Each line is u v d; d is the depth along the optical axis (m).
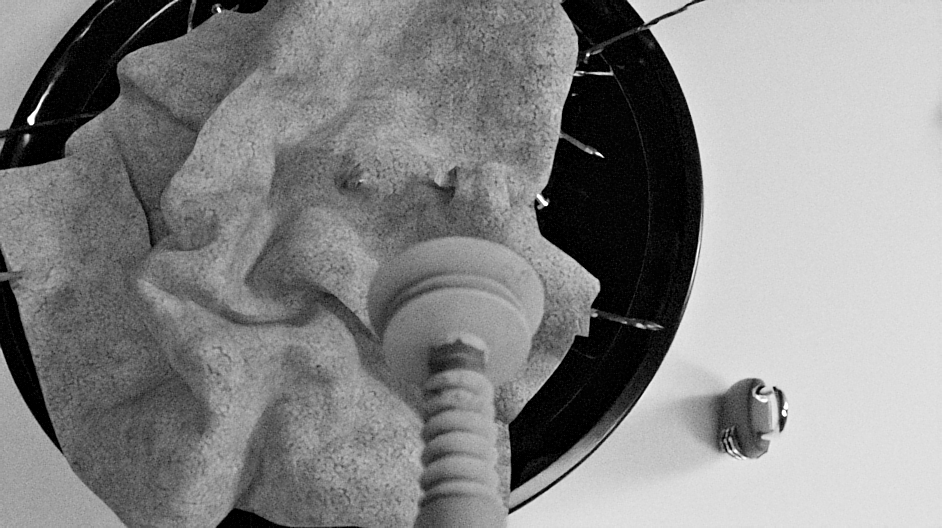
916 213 0.328
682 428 0.305
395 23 0.318
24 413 0.322
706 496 0.297
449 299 0.162
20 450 0.317
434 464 0.139
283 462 0.269
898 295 0.317
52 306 0.290
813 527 0.291
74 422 0.293
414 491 0.270
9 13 0.387
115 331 0.306
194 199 0.276
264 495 0.284
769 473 0.298
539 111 0.293
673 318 0.303
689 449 0.303
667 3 0.367
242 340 0.254
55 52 0.358
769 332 0.315
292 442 0.270
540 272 0.278
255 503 0.288
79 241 0.303
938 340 0.310
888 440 0.299
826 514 0.292
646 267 0.325
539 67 0.291
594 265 0.328
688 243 0.312
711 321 0.318
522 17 0.293
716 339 0.316
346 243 0.291
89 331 0.300
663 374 0.312
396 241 0.306
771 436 0.250
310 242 0.287
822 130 0.342
